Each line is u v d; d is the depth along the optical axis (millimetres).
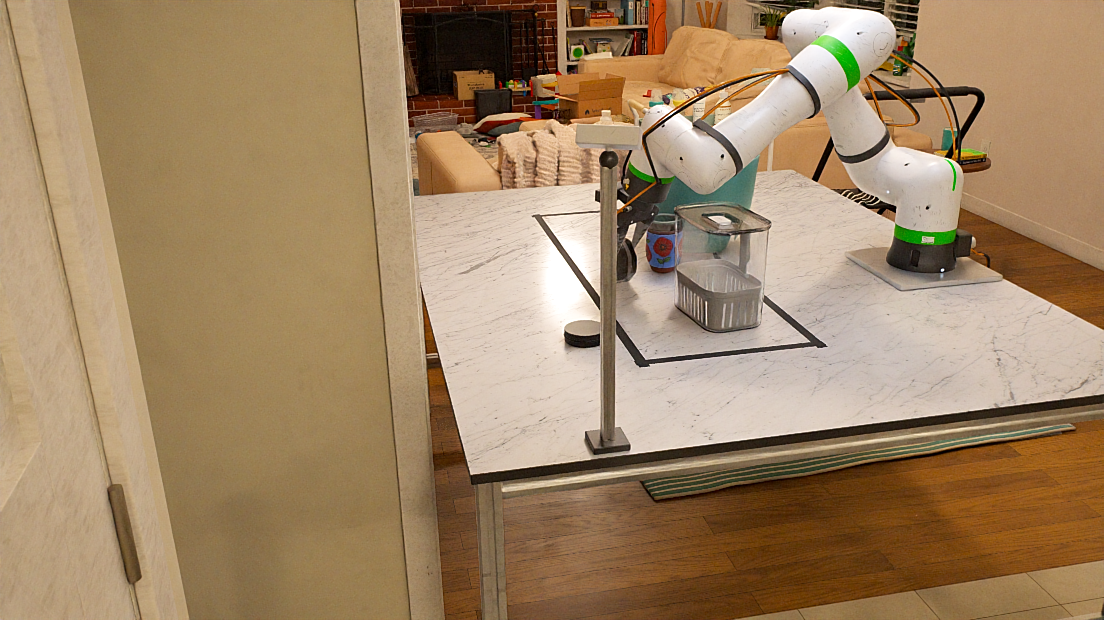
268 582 1889
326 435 1800
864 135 2243
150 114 1533
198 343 1685
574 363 1814
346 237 1672
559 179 3916
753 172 2320
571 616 2275
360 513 1876
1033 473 2826
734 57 6034
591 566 2451
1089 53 4403
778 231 2567
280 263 1664
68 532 675
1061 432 3040
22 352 620
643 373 1769
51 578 634
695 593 2345
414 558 1926
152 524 848
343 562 1908
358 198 1651
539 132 3870
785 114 1922
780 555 2480
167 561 961
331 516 1865
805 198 2869
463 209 2819
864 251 2357
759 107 1920
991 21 5048
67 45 784
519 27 8172
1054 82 4638
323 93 1577
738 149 1898
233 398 1736
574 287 2195
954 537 2540
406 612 1983
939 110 5568
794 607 2291
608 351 1464
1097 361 1784
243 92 1550
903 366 1778
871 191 2320
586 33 8576
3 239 605
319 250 1670
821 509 2671
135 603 829
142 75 1510
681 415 1615
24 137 662
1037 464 2873
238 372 1720
